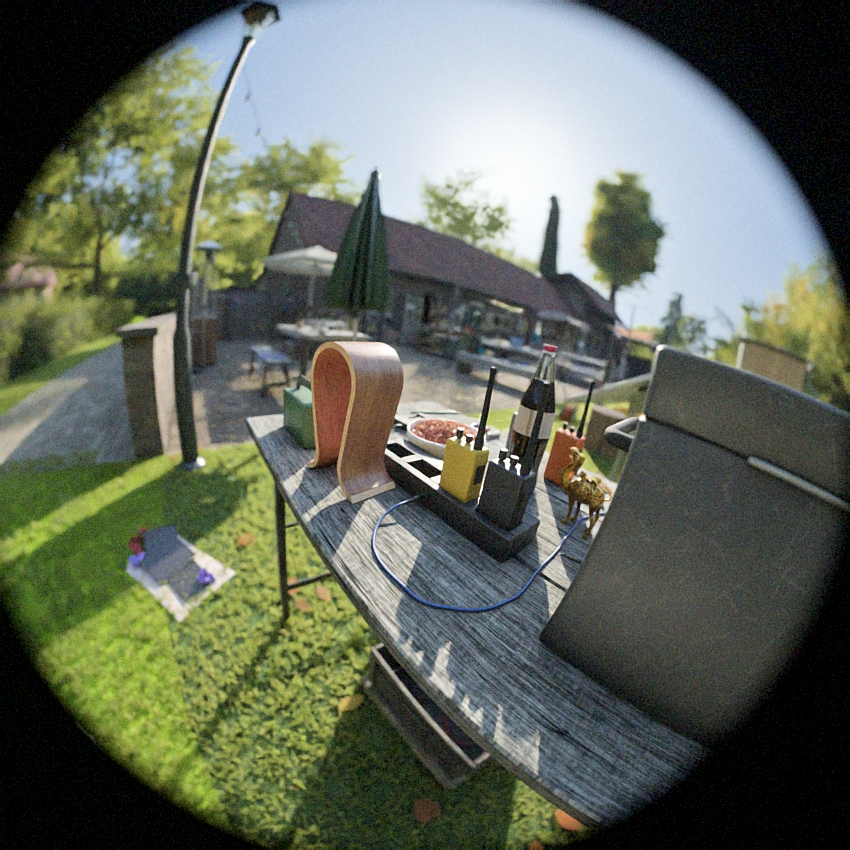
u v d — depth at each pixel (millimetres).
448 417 940
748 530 115
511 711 180
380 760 514
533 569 361
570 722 162
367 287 2802
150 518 1194
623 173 22538
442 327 9197
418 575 337
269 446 597
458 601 304
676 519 159
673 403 159
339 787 415
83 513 1031
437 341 9503
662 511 167
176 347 1480
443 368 7154
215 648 731
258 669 706
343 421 534
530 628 269
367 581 318
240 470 1831
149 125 8064
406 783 451
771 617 88
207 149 1127
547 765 127
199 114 10530
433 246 13202
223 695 581
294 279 10005
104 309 7581
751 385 115
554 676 211
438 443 593
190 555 1055
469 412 3883
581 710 171
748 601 106
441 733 454
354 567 336
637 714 152
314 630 923
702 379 141
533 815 327
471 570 353
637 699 160
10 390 2073
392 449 605
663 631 156
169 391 2472
